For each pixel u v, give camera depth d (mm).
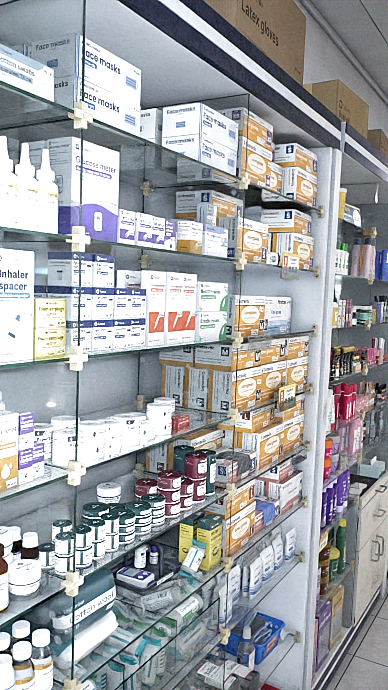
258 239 1661
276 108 1616
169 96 1548
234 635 2017
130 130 1150
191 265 1934
